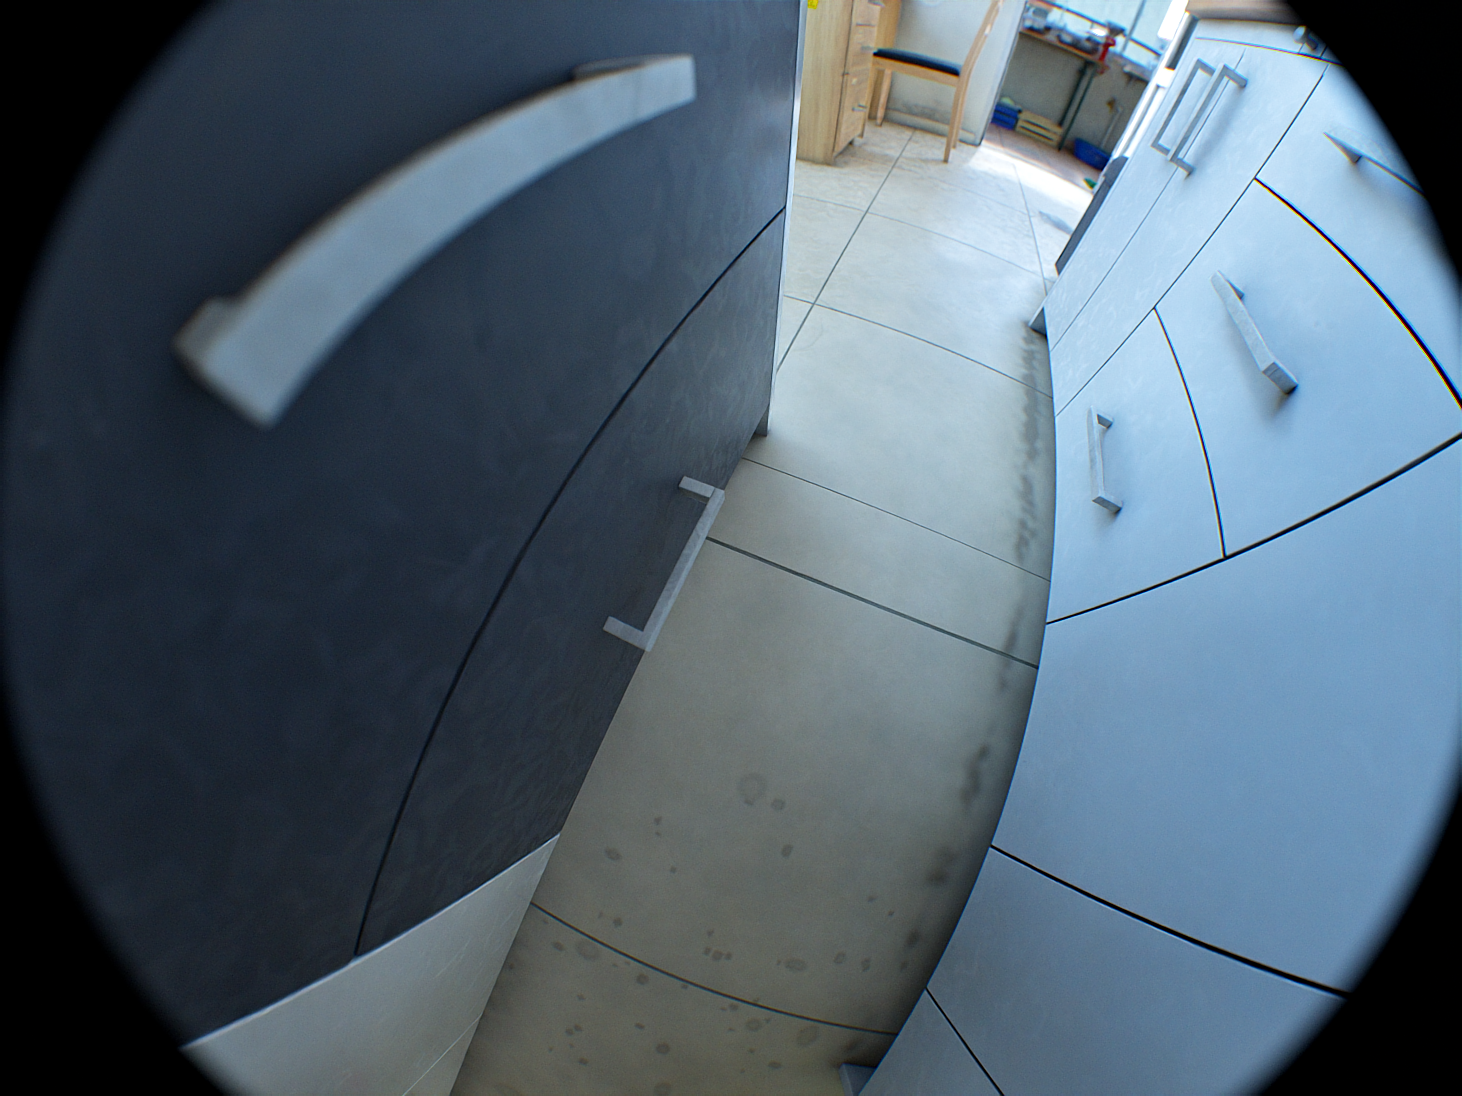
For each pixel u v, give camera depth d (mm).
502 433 137
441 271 84
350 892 95
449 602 138
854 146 1313
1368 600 77
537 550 188
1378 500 76
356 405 78
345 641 93
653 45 94
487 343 113
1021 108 1729
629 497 268
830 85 899
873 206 1032
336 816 92
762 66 158
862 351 747
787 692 511
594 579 261
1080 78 1387
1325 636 104
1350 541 96
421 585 121
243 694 59
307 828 78
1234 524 205
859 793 458
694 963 366
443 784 157
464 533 136
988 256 944
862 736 487
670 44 99
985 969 241
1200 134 201
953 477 636
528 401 144
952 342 770
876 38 1156
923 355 749
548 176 98
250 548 58
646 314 195
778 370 723
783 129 226
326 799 88
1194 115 178
